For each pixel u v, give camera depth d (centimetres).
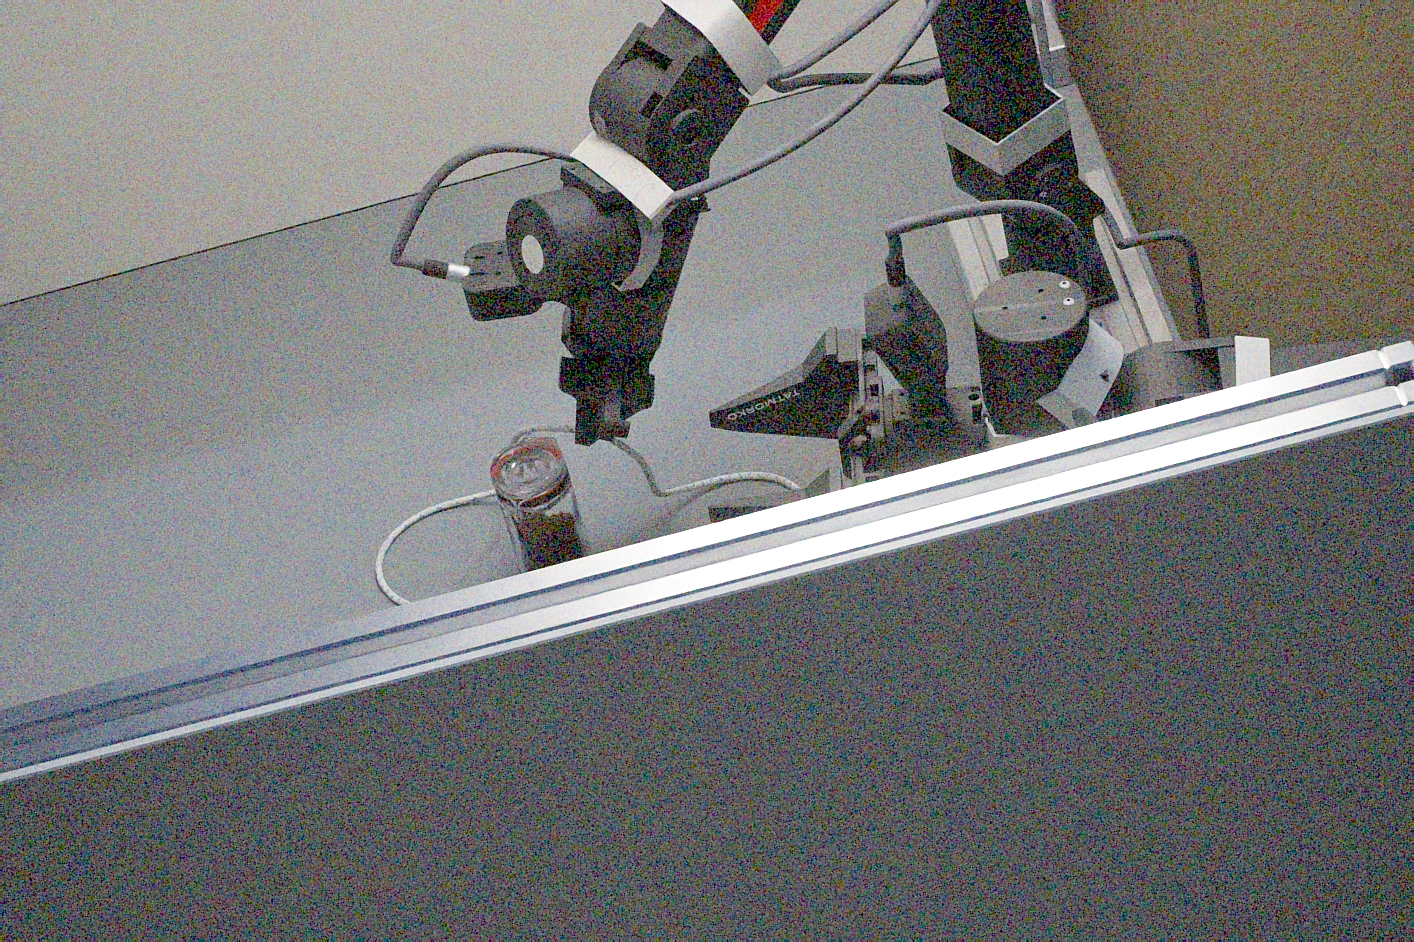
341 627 158.3
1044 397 204.2
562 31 285.3
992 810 164.7
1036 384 204.0
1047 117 248.6
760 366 267.5
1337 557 158.8
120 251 291.3
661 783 160.8
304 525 264.7
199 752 155.9
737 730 159.6
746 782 161.5
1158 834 167.1
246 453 272.2
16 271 290.9
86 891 159.7
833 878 165.8
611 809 161.3
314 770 157.5
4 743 158.2
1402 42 314.9
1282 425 155.7
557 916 164.7
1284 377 157.9
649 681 157.2
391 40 283.5
